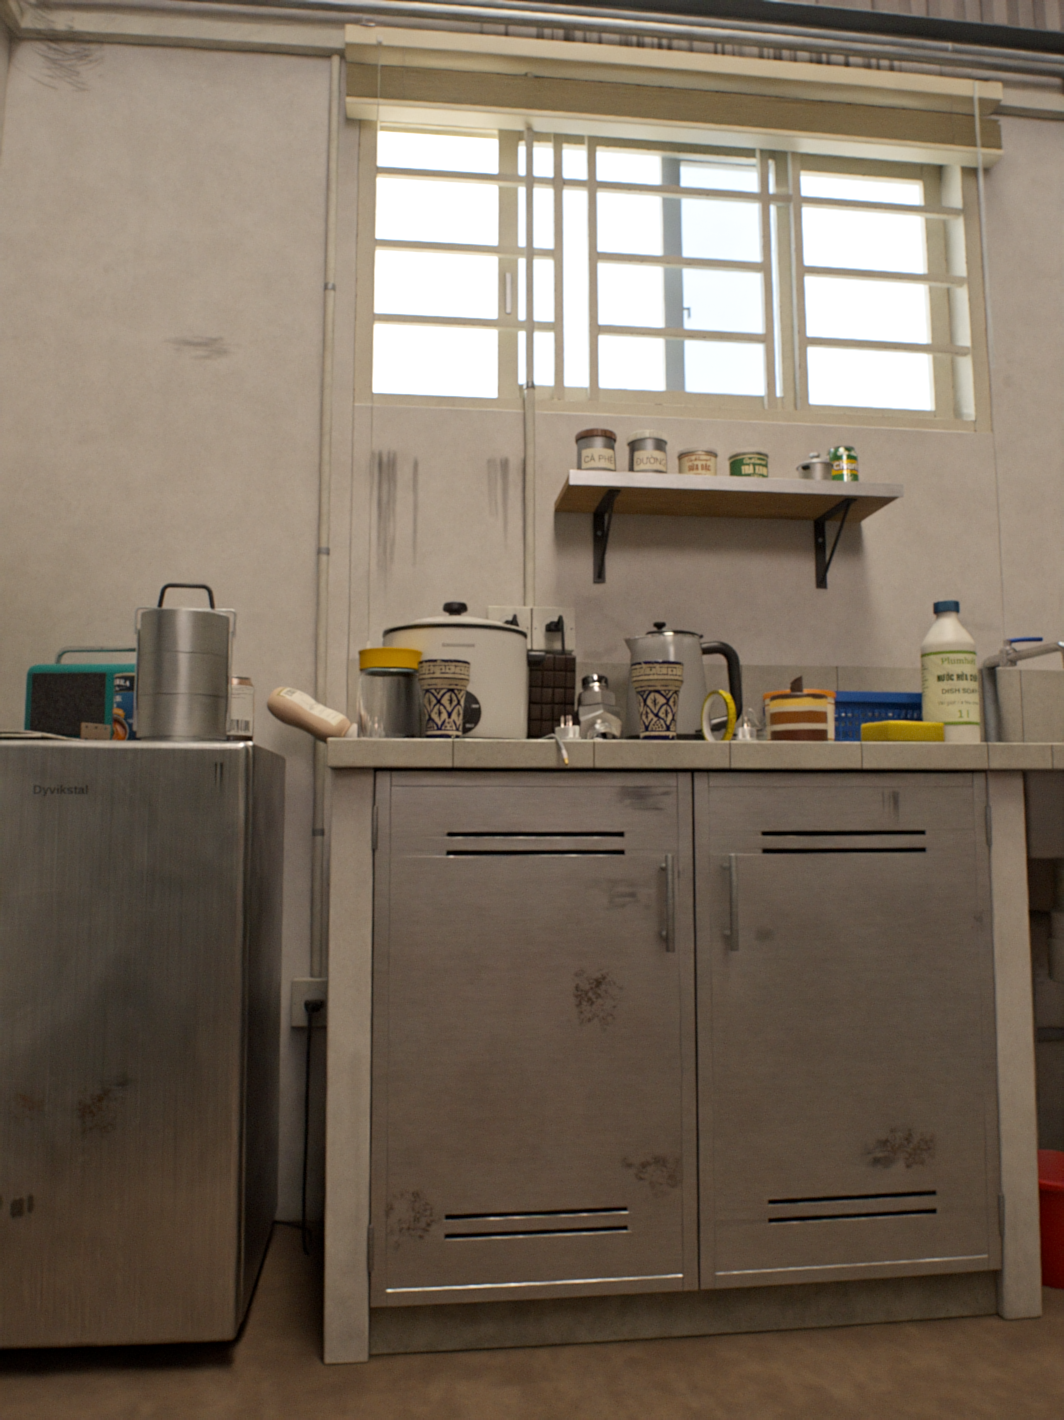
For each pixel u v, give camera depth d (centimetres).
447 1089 146.0
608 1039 149.3
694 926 153.0
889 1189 151.7
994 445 222.8
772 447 216.6
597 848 151.9
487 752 148.3
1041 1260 162.8
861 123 220.3
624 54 214.8
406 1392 133.9
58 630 196.6
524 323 214.8
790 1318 150.0
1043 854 169.1
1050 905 213.5
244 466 203.8
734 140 219.3
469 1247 144.2
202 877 144.1
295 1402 131.3
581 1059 148.6
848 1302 151.2
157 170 207.8
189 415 203.5
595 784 152.7
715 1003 151.5
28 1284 136.3
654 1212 147.5
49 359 201.5
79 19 206.0
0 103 202.9
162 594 161.5
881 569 216.7
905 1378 136.4
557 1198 146.2
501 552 207.8
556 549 209.2
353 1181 143.3
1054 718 216.9
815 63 227.1
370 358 209.6
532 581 206.0
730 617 211.9
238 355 205.8
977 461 221.7
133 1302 137.5
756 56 225.6
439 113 210.8
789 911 154.1
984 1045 155.4
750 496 199.5
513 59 213.3
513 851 202.2
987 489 221.3
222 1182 140.4
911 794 158.1
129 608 198.5
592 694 183.5
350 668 201.4
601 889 151.3
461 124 214.3
